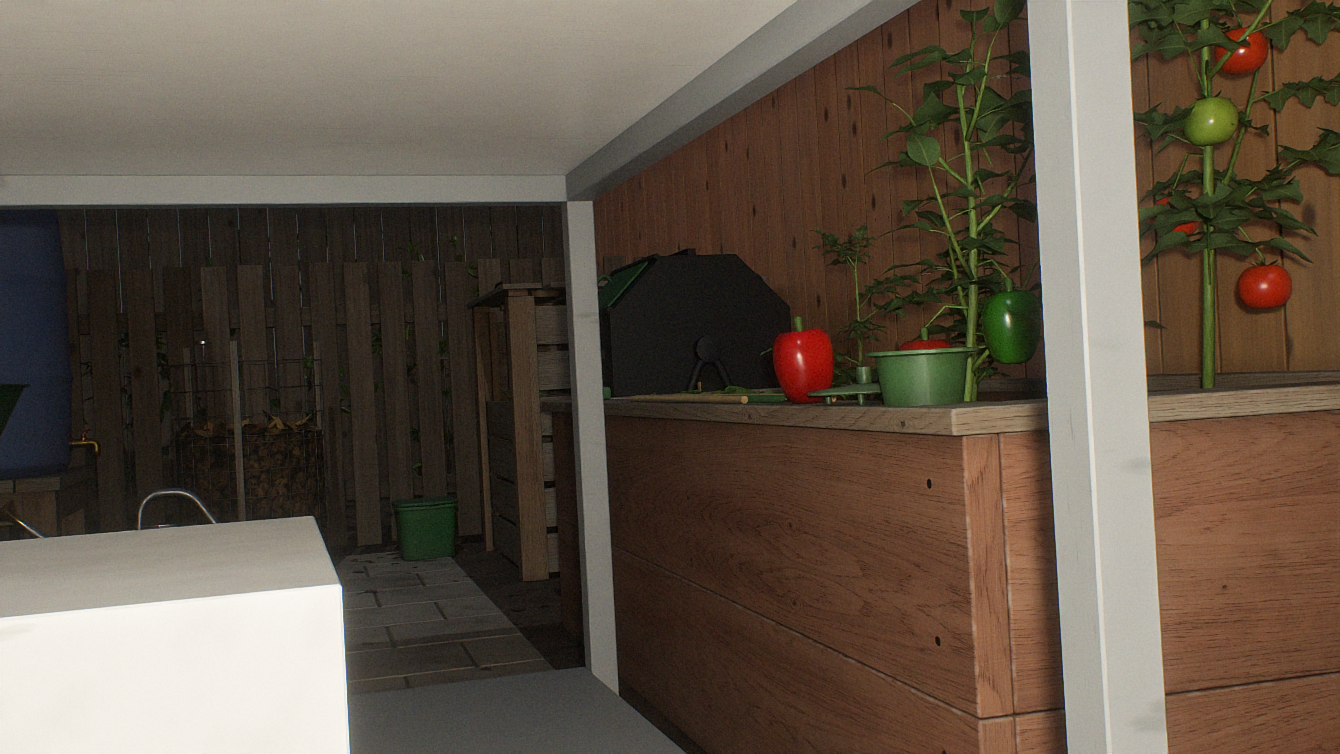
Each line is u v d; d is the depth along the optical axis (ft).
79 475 13.060
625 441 7.840
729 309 11.010
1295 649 4.135
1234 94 7.027
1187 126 5.114
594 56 3.350
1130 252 1.994
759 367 11.077
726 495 6.003
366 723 4.592
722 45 3.308
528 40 3.162
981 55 9.527
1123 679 1.976
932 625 4.073
